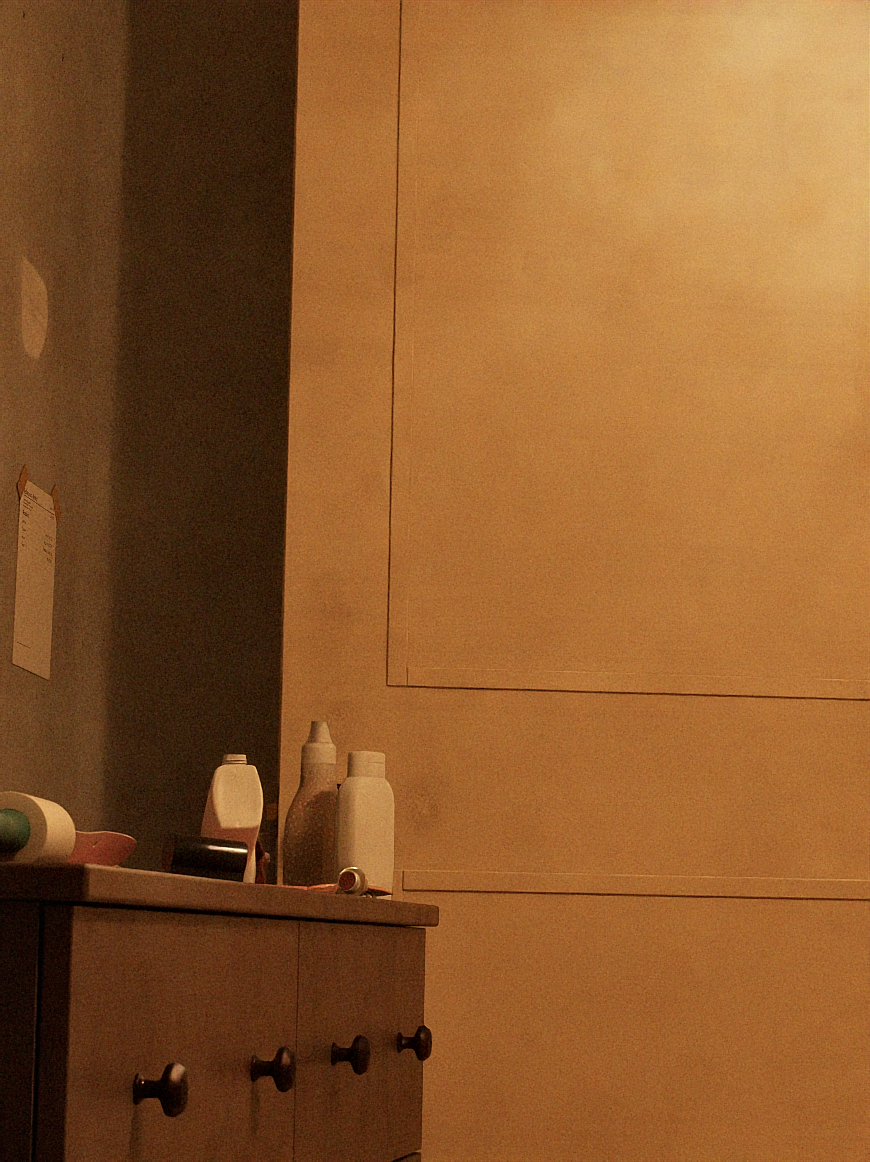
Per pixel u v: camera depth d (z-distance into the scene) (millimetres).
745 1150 3219
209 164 3586
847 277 3354
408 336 3283
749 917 3251
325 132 3304
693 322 3326
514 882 3222
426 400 3280
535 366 3299
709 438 3312
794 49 3380
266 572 3511
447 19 3336
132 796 3500
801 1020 3244
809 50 3382
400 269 3291
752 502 3309
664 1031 3225
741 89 3366
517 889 3222
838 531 3316
